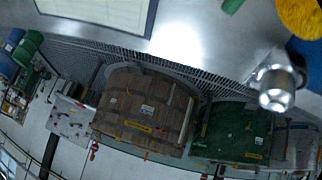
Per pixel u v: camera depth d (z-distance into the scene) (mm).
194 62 268
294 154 1954
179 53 259
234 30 177
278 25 138
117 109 2095
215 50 224
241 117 2122
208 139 2276
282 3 94
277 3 102
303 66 144
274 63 150
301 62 145
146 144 1926
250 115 2096
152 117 2034
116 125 1997
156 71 2231
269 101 155
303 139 1958
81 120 3296
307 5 70
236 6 130
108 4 193
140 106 2060
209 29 192
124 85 2224
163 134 2029
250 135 1978
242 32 175
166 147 2023
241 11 148
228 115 2236
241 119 2109
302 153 1850
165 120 2075
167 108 2042
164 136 2031
